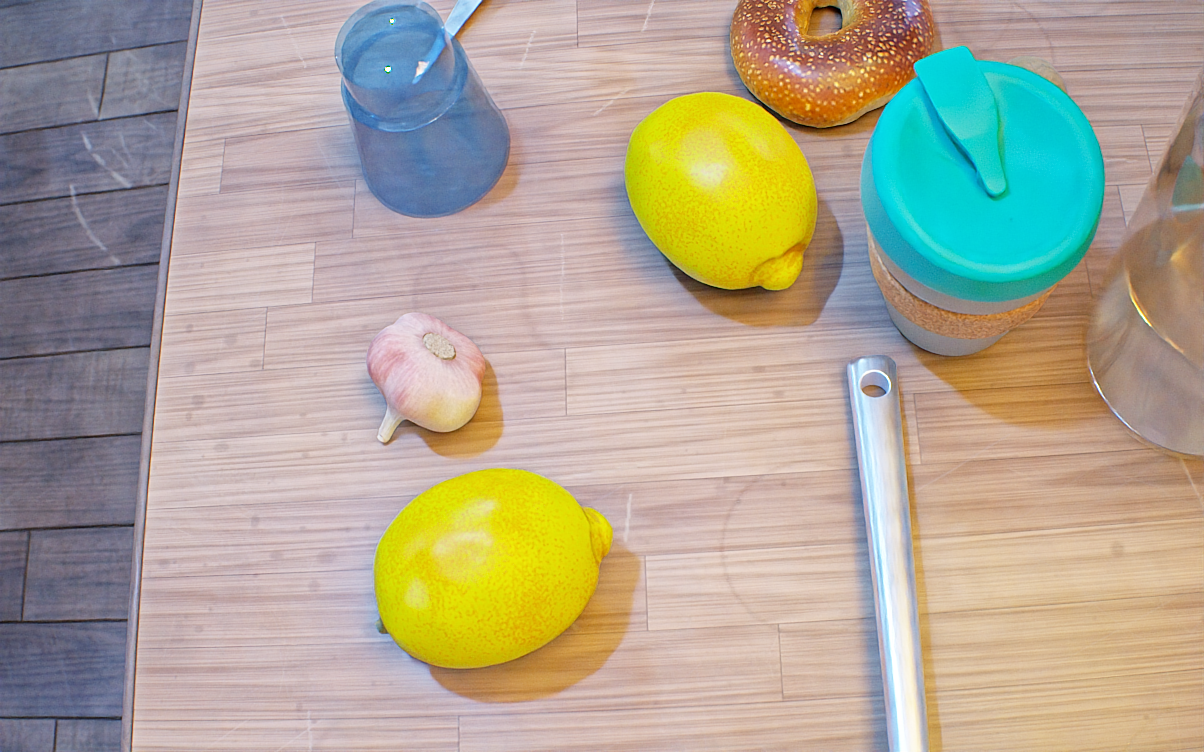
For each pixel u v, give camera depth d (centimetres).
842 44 60.6
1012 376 57.5
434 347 56.5
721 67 64.3
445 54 66.3
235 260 63.6
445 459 59.0
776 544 56.1
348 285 62.4
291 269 63.1
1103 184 47.7
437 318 61.3
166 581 58.4
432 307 61.6
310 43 67.5
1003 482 55.9
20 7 161.4
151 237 146.8
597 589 56.3
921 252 47.6
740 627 55.1
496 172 63.6
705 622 55.3
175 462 60.3
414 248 62.7
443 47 66.1
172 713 56.3
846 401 57.9
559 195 62.8
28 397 141.7
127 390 140.6
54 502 137.1
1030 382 57.3
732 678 54.4
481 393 57.4
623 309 60.5
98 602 132.8
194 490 59.8
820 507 56.5
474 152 64.1
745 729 53.7
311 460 59.6
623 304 60.6
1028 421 56.7
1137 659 52.8
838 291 59.7
